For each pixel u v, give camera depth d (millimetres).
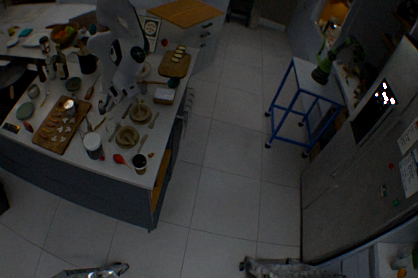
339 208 1492
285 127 2777
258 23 4434
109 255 1598
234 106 2801
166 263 1671
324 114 2305
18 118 1058
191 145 2360
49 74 1260
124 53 803
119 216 1592
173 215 1916
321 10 2743
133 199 1263
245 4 4170
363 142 1321
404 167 933
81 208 1754
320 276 1290
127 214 1508
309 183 2074
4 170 1697
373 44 1967
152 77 1468
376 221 1063
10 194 1595
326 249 1490
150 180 1066
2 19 3362
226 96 2876
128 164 1088
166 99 1311
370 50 2034
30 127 1015
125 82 875
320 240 1612
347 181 1479
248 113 2780
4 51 1402
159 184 1515
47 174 1310
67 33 1528
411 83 938
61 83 1299
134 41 855
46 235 1523
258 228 1989
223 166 2292
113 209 1500
